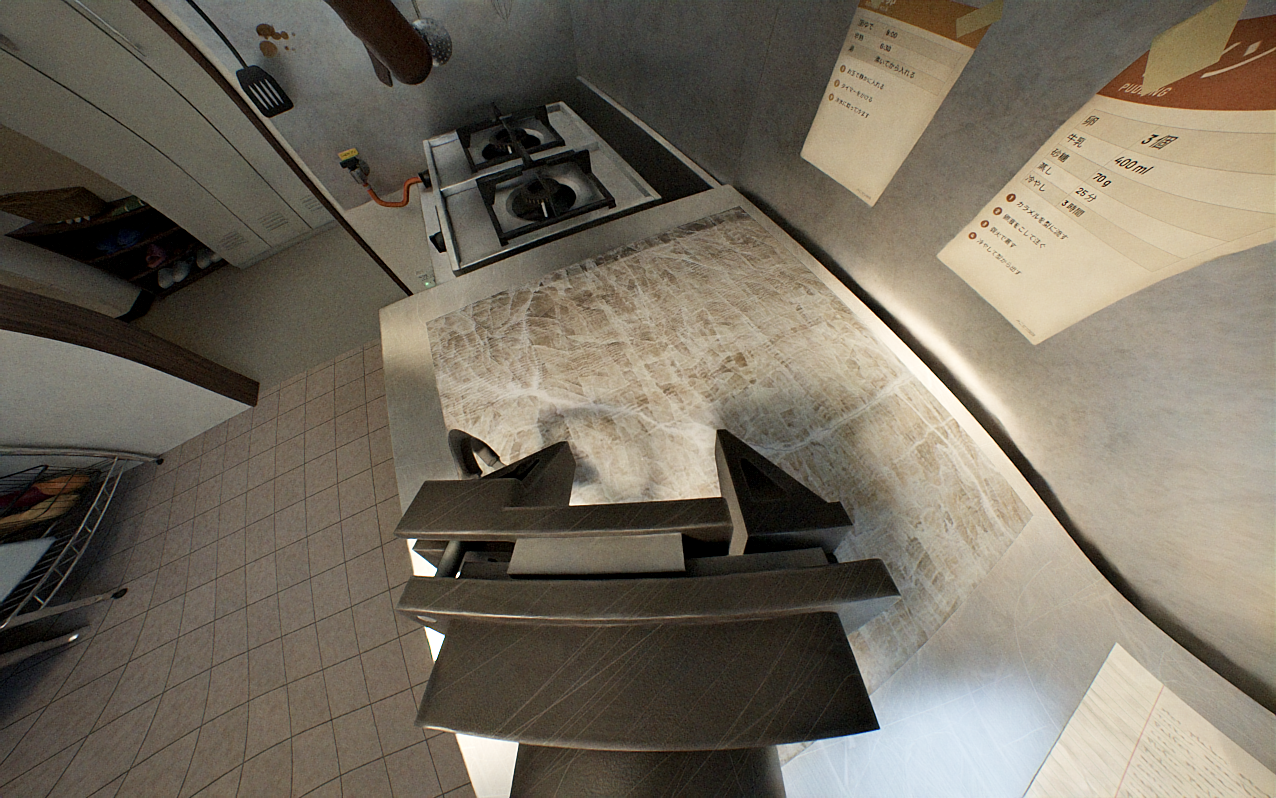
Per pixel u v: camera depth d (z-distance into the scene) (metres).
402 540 0.934
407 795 0.608
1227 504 0.158
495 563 0.069
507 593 0.056
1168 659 0.185
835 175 0.345
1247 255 0.128
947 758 0.166
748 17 0.336
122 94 0.899
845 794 0.162
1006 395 0.268
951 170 0.239
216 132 1.097
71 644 0.742
